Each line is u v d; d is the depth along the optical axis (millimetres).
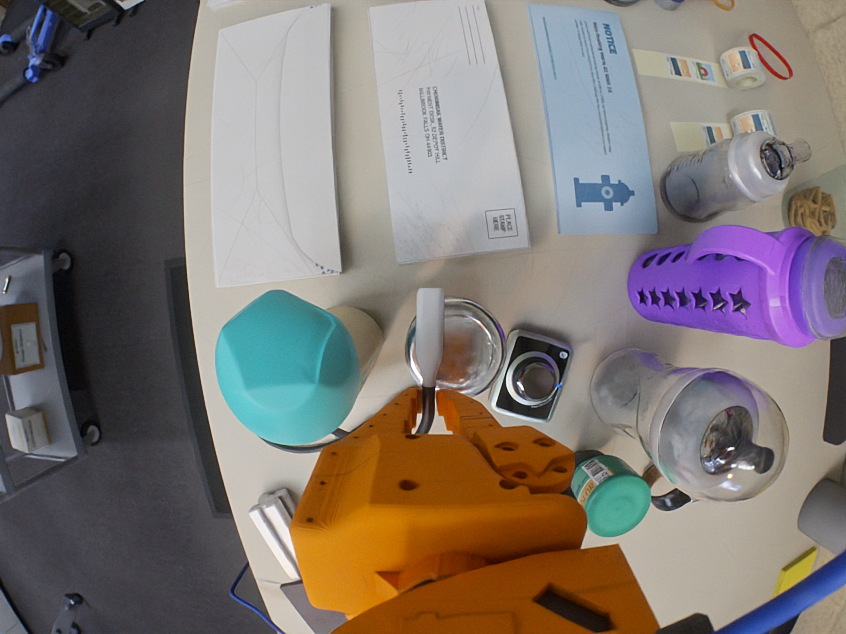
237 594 1159
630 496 221
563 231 288
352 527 70
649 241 297
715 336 303
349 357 147
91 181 1051
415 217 279
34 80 958
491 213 279
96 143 1042
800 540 325
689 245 231
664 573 320
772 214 297
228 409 301
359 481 81
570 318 300
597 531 222
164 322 1090
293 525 72
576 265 298
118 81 1026
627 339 302
